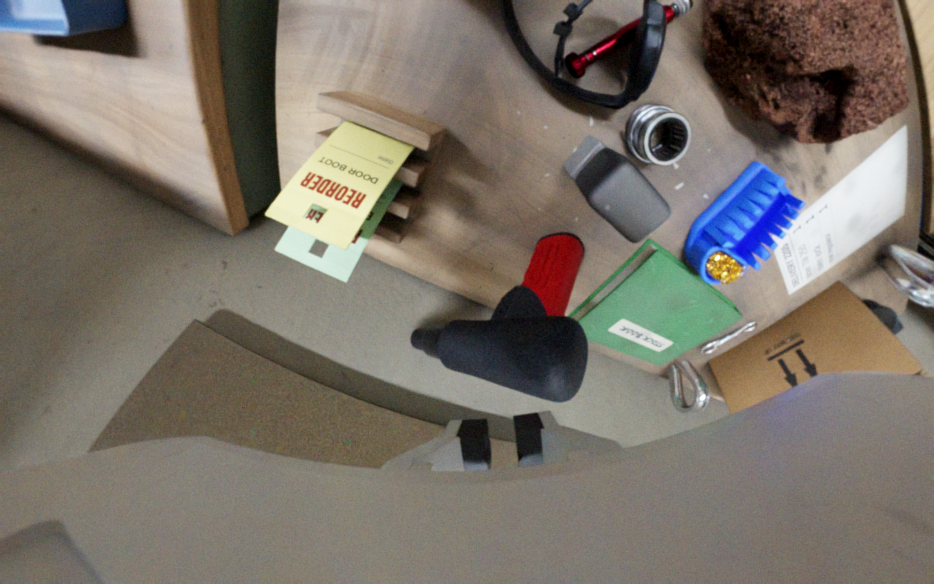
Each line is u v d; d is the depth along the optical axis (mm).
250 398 134
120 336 103
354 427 160
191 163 137
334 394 168
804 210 136
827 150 95
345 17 107
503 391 256
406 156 152
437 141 154
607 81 123
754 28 53
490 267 263
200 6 63
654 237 202
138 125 105
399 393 207
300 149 184
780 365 220
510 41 116
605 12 93
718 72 95
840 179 104
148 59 70
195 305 155
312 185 125
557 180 183
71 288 86
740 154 129
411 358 235
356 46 123
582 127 150
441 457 60
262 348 171
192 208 176
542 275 179
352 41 120
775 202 136
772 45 54
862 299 172
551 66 124
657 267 201
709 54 86
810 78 60
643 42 75
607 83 124
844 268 155
